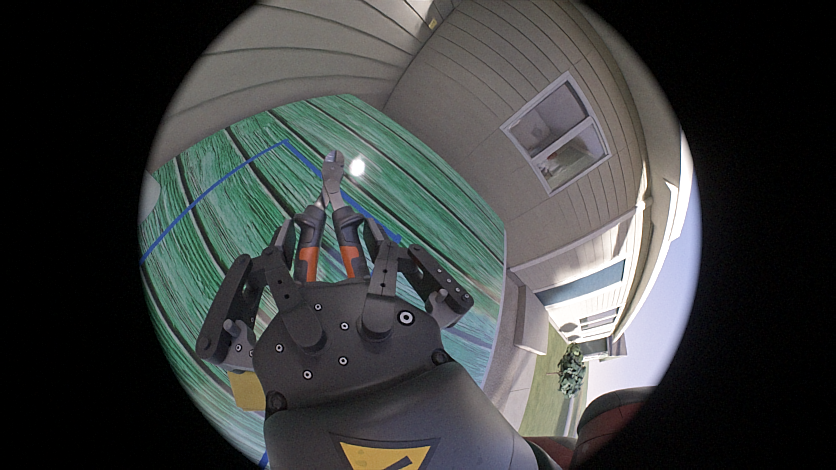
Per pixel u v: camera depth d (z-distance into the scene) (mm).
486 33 414
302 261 88
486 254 613
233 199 175
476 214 705
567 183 991
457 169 1462
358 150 462
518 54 458
